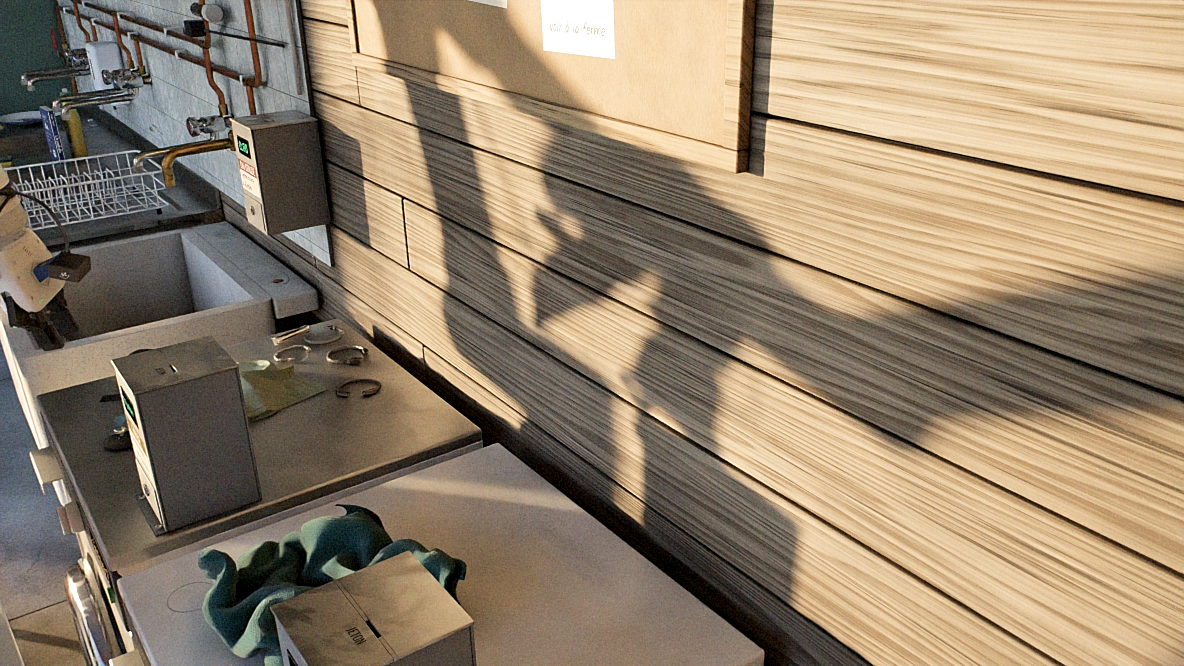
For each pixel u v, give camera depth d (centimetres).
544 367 147.6
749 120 99.0
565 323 139.6
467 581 124.4
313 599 87.9
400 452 154.0
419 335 184.1
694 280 113.4
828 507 104.5
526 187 138.9
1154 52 66.6
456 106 149.5
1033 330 79.3
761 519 114.2
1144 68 67.4
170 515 134.7
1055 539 82.7
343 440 157.8
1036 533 84.1
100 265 254.5
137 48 301.3
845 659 108.3
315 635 83.5
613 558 128.3
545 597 121.3
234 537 134.1
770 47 94.7
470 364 168.8
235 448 137.2
